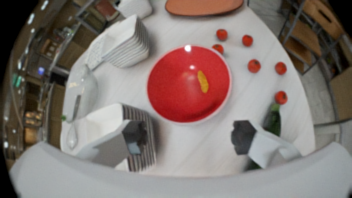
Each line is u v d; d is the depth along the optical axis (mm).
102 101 323
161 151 240
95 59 387
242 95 211
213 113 158
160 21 313
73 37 1178
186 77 231
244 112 206
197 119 168
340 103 405
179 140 233
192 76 228
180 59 210
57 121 995
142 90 278
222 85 177
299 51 675
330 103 626
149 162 182
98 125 191
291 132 168
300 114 165
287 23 933
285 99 161
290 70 181
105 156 51
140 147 66
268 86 197
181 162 225
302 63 804
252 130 57
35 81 1894
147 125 203
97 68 374
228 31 239
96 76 365
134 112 171
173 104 217
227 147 206
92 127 180
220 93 176
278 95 169
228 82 162
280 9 890
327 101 657
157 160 240
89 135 171
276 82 192
